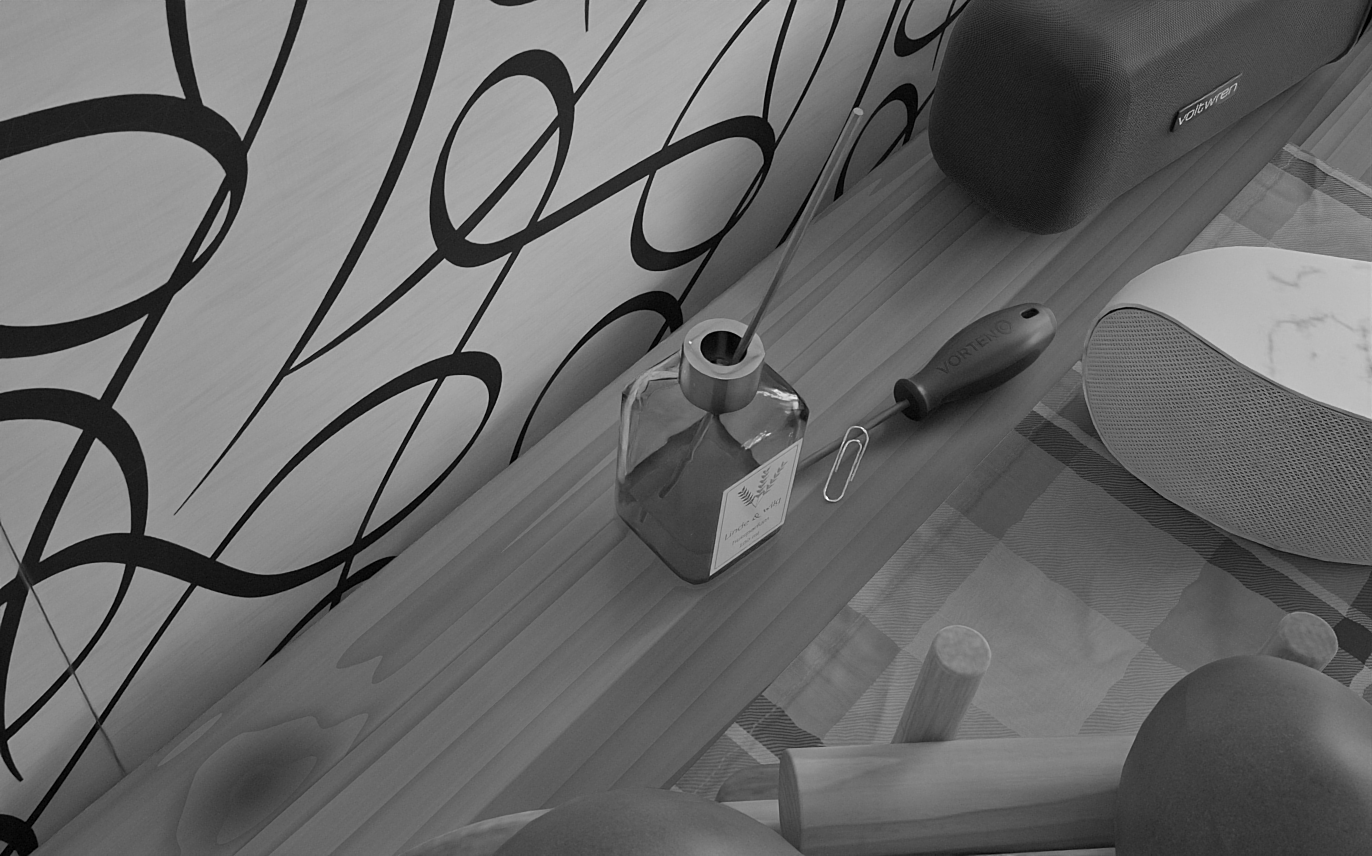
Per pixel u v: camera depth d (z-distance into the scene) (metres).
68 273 0.375
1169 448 0.549
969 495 0.562
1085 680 0.515
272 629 0.553
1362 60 0.758
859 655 0.514
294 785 0.470
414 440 0.557
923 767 0.312
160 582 0.481
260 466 0.488
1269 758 0.255
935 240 0.650
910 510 0.556
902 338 0.612
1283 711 0.264
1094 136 0.588
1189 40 0.607
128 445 0.431
